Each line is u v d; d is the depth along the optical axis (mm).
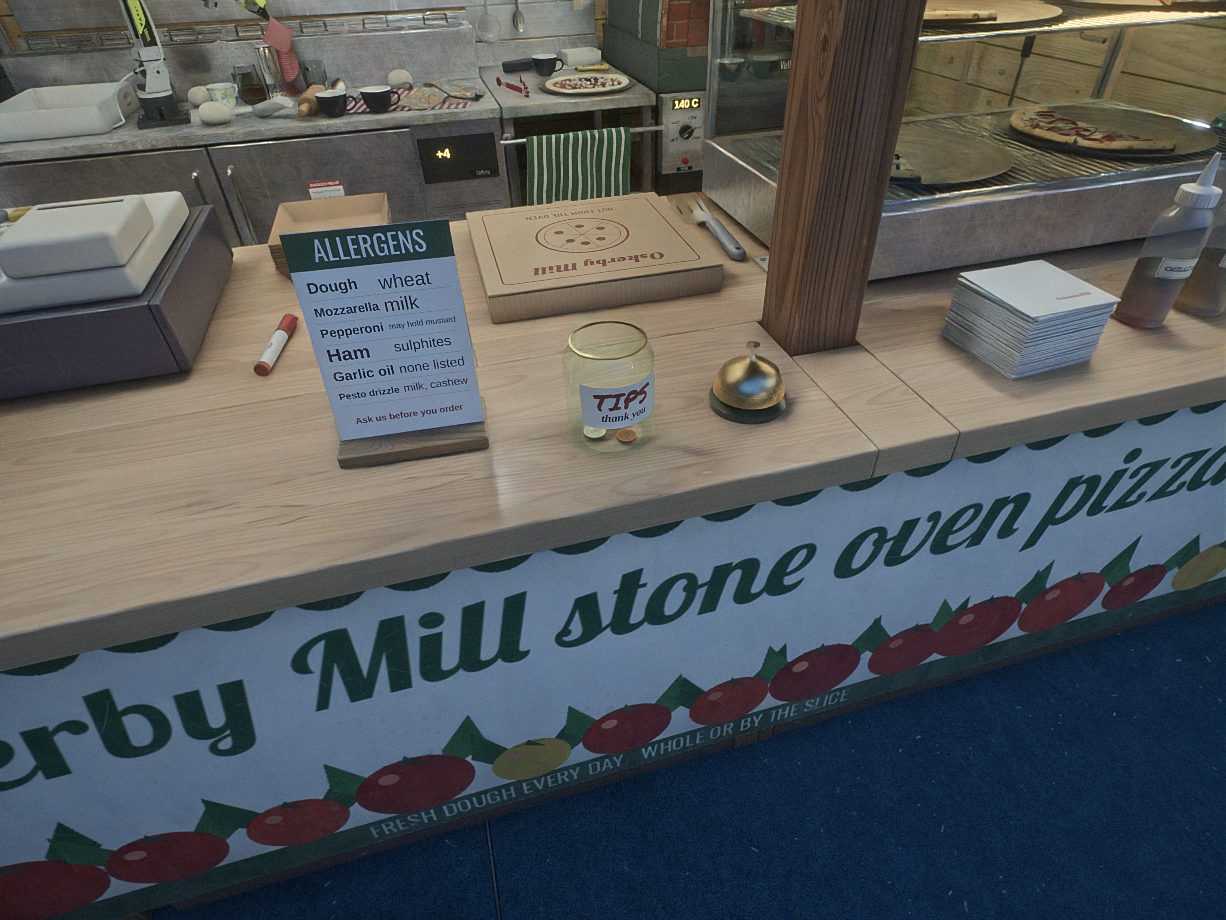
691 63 2295
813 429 725
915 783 1379
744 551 1046
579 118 3011
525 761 1234
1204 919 1185
